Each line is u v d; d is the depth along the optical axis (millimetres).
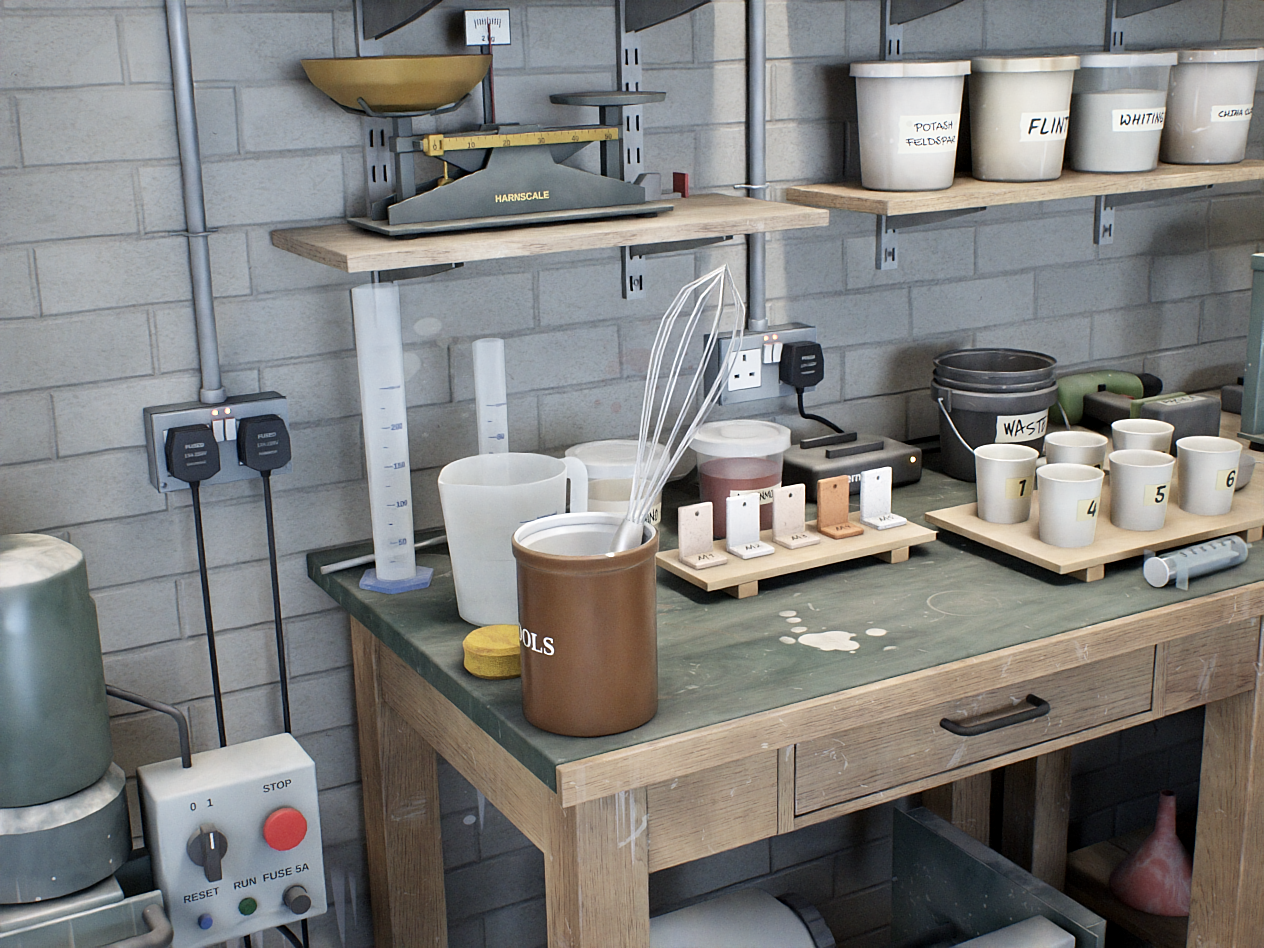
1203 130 2162
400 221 1655
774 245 2072
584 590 1323
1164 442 1892
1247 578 1699
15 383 1658
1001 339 2296
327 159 1763
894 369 2214
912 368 2229
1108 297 2379
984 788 2334
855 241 2133
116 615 1765
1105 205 2313
